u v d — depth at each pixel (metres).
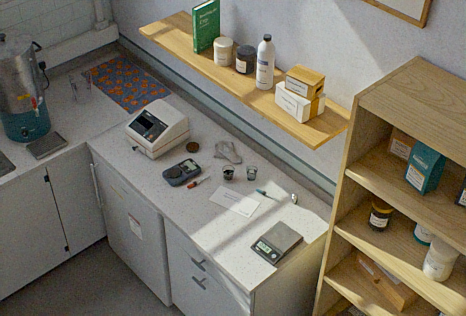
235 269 2.506
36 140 3.047
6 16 3.076
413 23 1.948
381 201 2.160
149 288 3.499
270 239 2.582
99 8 3.416
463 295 2.027
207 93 3.153
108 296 3.454
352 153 2.014
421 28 1.935
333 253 2.406
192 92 3.265
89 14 3.426
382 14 2.051
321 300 2.618
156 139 2.931
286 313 2.900
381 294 2.404
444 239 1.838
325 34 2.300
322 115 2.370
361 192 2.264
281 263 2.533
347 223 2.253
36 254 3.306
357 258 2.461
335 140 2.549
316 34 2.337
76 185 3.238
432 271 2.047
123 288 3.496
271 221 2.702
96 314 3.367
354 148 2.003
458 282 2.066
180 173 2.860
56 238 3.351
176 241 2.842
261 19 2.543
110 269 3.593
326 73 2.397
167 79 3.379
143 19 3.295
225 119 3.129
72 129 3.144
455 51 1.902
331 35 2.278
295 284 2.777
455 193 1.959
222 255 2.559
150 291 3.484
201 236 2.633
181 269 2.967
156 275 3.238
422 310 2.353
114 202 3.194
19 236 3.142
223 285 2.664
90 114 3.236
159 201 2.781
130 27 3.450
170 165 2.957
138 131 2.983
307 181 2.816
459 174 2.024
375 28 2.102
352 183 2.154
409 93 1.851
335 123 2.335
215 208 2.754
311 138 2.269
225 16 2.723
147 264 3.265
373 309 2.353
